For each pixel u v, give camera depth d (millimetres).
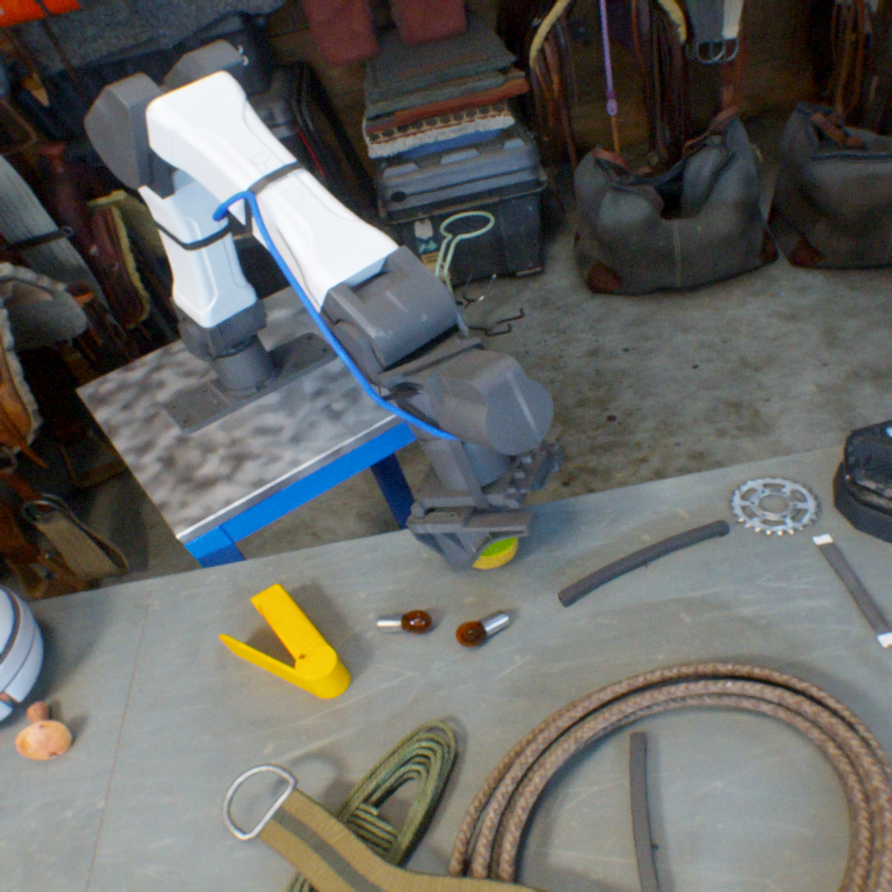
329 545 755
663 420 2092
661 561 663
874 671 557
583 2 2957
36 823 602
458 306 557
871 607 586
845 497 644
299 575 734
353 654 657
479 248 2654
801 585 619
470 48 2418
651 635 613
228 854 554
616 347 2366
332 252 519
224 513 779
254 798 581
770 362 2176
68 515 1799
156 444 882
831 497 676
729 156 2262
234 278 762
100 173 2506
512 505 585
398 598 691
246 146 524
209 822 574
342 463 832
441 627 659
